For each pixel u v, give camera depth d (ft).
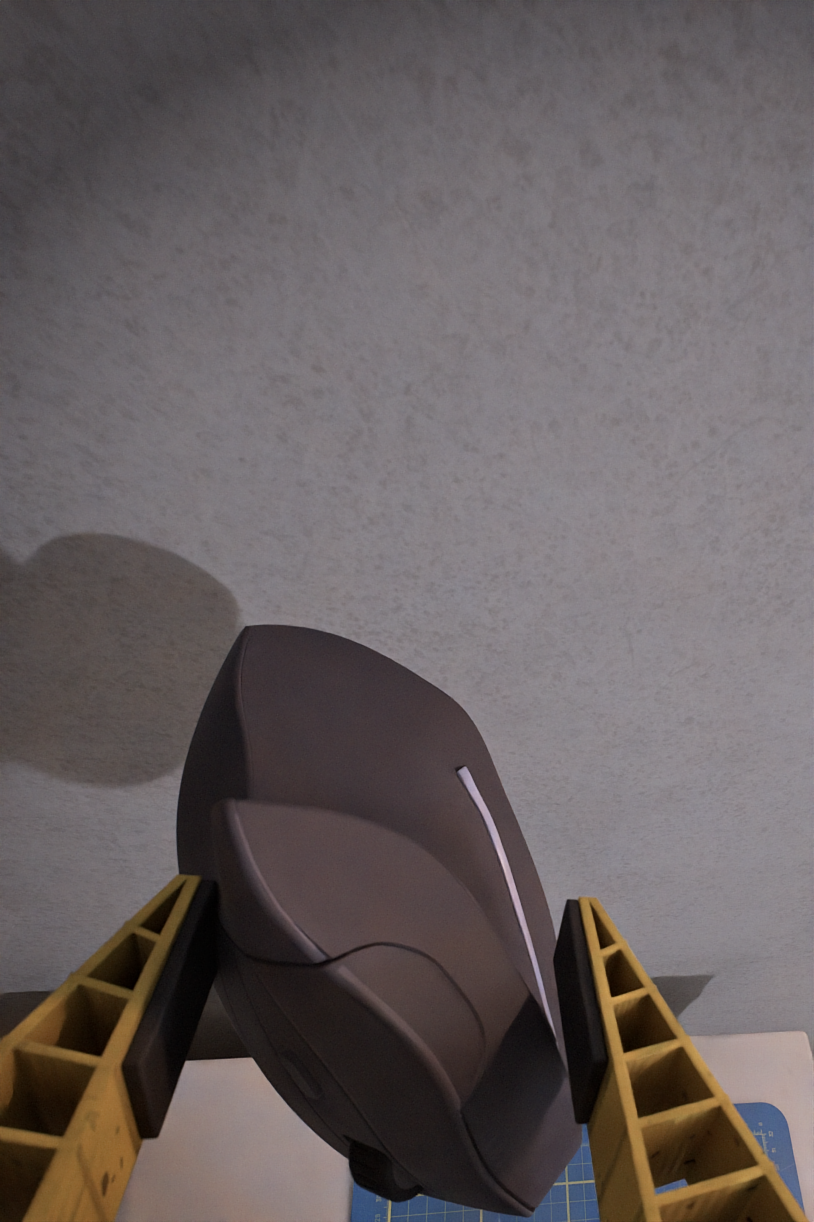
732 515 0.723
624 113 0.460
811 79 0.456
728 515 0.722
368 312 0.537
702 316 0.565
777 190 0.503
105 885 1.192
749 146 0.481
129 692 0.833
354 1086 0.314
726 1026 2.412
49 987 1.518
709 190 0.498
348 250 0.504
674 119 0.465
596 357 0.582
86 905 1.241
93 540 0.667
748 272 0.543
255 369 0.561
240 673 0.424
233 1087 1.366
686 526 0.727
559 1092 0.377
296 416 0.594
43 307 0.512
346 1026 0.291
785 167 0.492
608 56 0.437
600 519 0.709
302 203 0.479
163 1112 0.289
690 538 0.740
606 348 0.577
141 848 1.111
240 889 0.259
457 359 0.571
